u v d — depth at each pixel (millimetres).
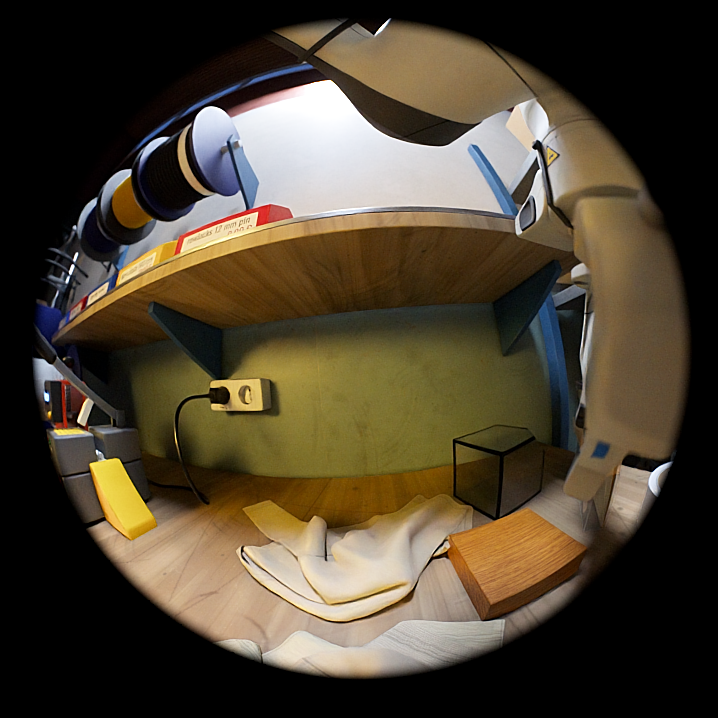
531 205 109
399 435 425
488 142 574
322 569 131
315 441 428
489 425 419
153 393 453
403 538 156
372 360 450
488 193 518
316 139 581
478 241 222
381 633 67
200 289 263
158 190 313
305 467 419
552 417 400
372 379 444
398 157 547
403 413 431
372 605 91
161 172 278
